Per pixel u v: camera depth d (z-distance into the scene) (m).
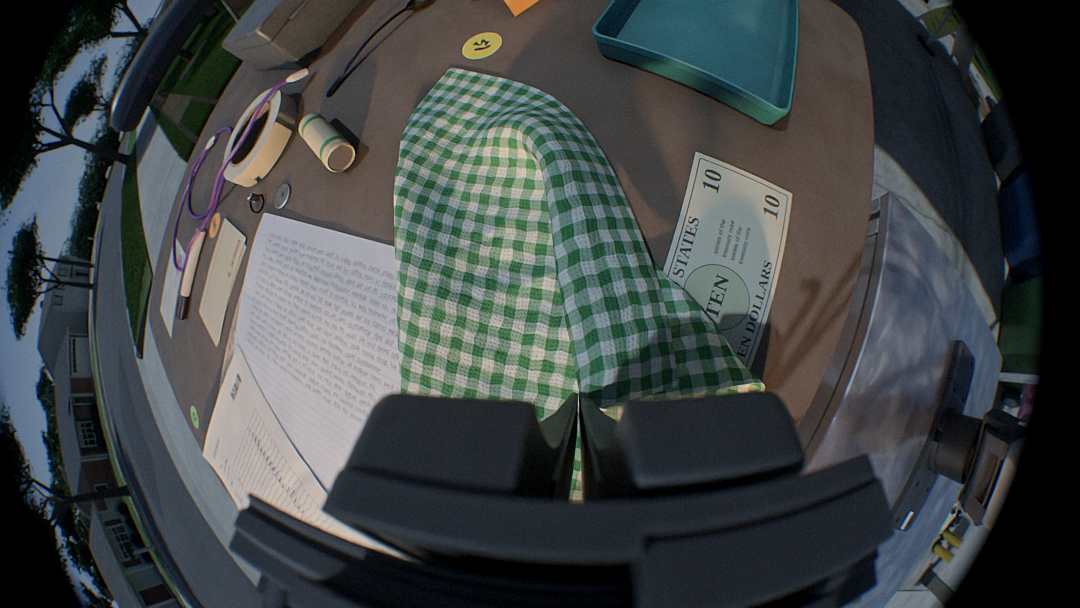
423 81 0.212
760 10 0.140
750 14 0.143
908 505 0.093
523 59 0.192
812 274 0.136
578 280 0.143
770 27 0.139
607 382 0.127
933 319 0.118
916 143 0.503
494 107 0.192
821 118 0.133
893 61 0.485
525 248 0.179
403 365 0.174
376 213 0.210
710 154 0.156
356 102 0.230
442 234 0.184
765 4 0.138
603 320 0.137
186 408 0.296
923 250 0.126
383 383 0.192
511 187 0.184
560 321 0.170
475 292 0.180
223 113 0.330
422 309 0.174
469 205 0.190
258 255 0.241
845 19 0.112
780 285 0.142
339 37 0.256
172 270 0.330
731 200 0.152
